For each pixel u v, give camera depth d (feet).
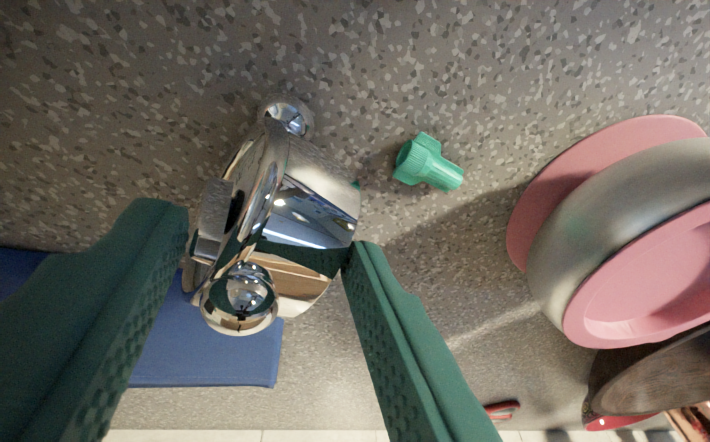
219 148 0.435
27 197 0.442
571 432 2.218
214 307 0.266
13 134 0.384
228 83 0.381
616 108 0.486
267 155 0.285
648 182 0.402
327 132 0.442
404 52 0.387
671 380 1.190
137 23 0.329
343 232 0.337
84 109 0.377
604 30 0.404
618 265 0.421
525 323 0.948
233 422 1.144
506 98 0.448
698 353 1.159
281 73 0.382
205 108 0.397
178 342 0.716
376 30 0.366
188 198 0.481
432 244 0.639
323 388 1.055
